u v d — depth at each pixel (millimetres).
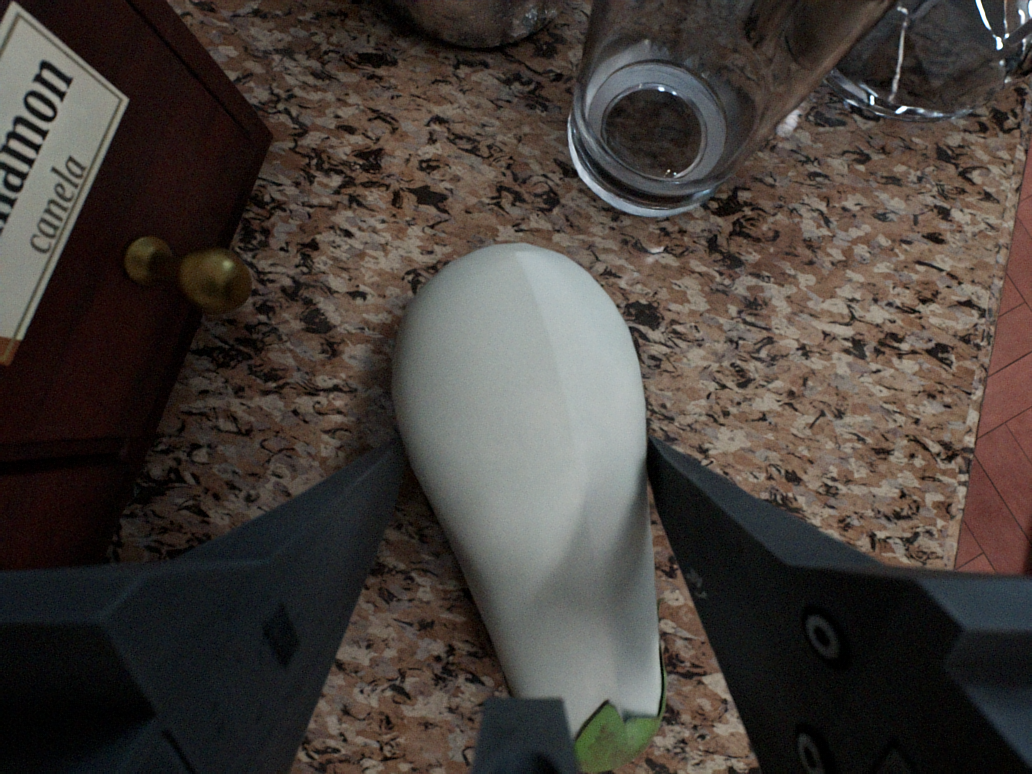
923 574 53
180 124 128
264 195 173
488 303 99
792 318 176
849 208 182
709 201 180
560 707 50
